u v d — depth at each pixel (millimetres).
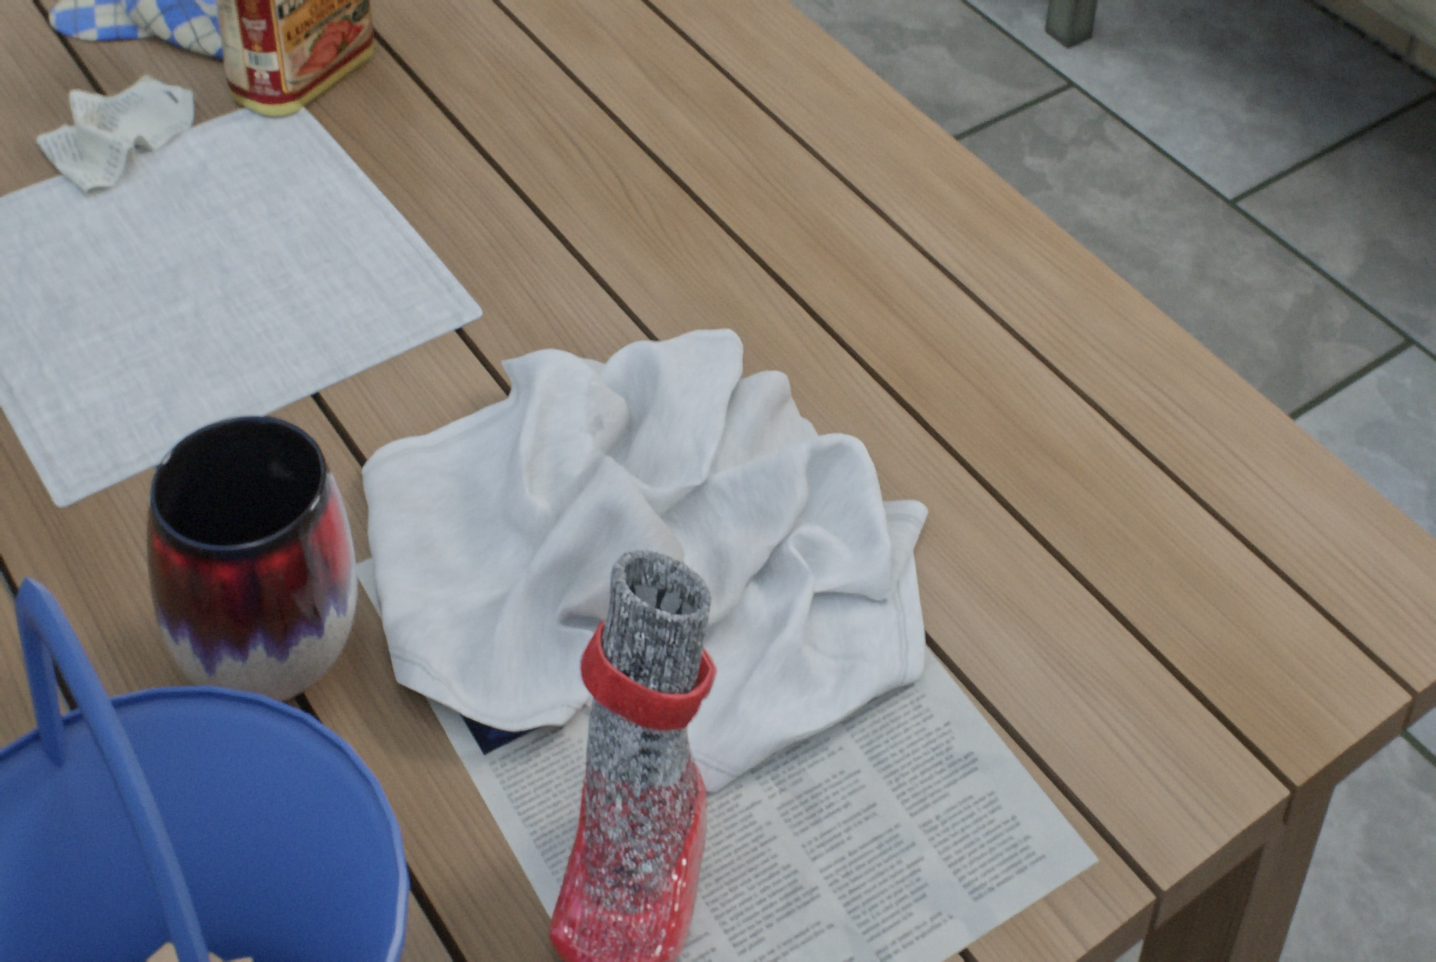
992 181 1083
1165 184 2437
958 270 1023
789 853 753
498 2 1198
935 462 916
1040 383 961
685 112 1117
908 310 997
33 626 539
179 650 756
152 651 810
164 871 490
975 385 957
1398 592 870
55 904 646
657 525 808
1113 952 747
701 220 1044
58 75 1113
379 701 797
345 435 917
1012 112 2544
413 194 1048
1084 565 872
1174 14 2734
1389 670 839
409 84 1124
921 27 2678
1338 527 898
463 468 896
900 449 921
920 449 922
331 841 641
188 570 730
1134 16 2725
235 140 1074
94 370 932
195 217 1022
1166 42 2679
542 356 897
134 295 974
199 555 726
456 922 724
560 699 791
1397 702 823
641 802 705
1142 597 860
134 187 1038
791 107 1126
